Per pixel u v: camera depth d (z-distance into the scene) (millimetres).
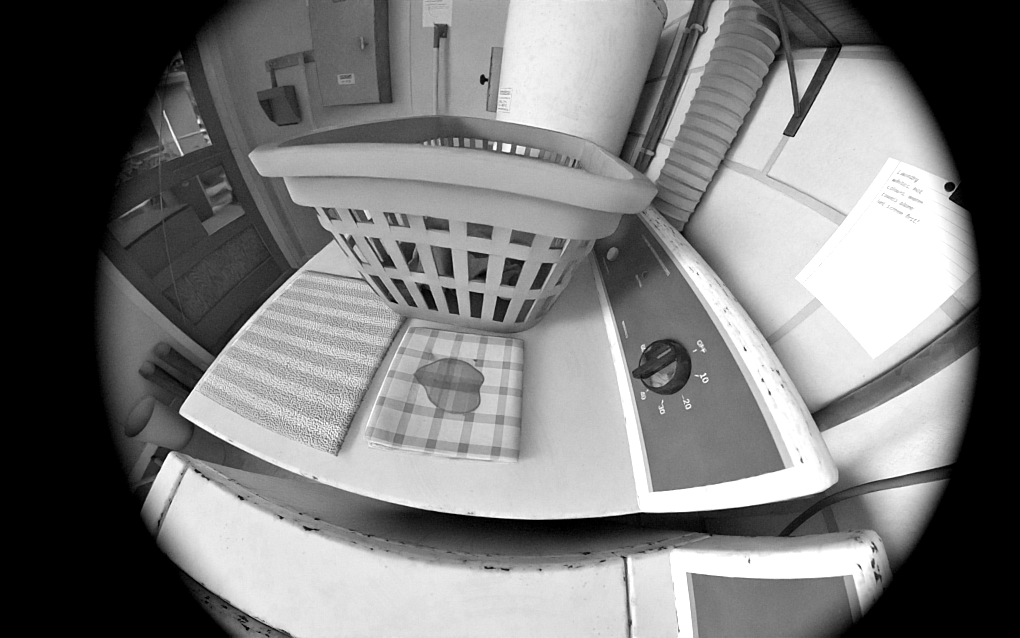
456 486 175
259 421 151
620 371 286
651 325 259
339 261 344
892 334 95
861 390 109
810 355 175
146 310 394
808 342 180
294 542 103
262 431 150
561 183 113
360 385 212
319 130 161
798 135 177
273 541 96
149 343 412
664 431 193
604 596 126
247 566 72
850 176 126
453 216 144
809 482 78
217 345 846
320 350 225
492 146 715
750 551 100
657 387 203
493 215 143
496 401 232
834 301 153
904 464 63
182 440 457
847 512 93
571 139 443
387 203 136
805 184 181
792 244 206
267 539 94
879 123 82
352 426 186
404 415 200
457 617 103
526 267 190
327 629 68
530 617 111
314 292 281
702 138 272
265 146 103
